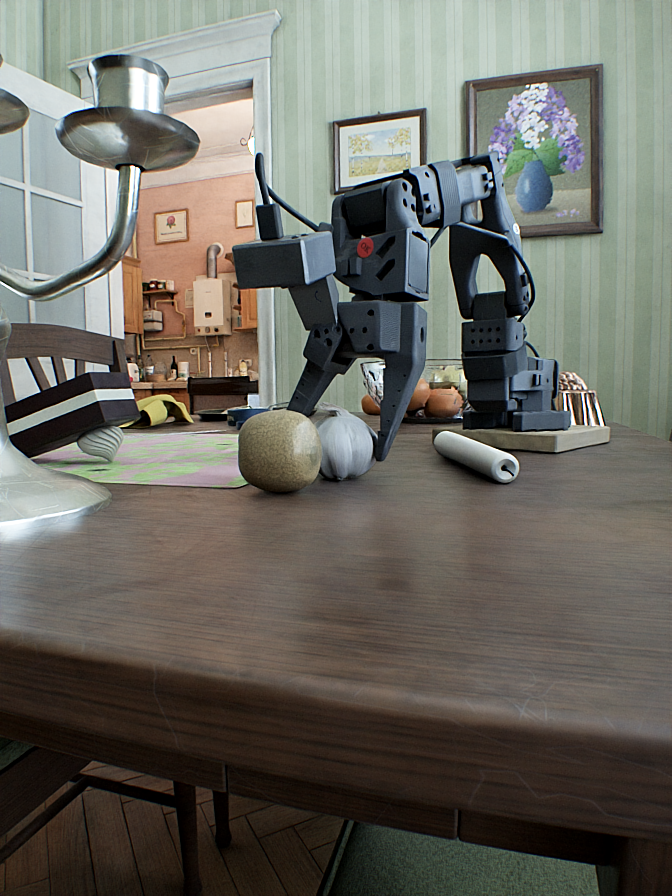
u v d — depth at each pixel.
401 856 0.396
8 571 0.190
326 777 0.117
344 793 0.239
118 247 0.235
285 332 2.590
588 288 2.198
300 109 2.452
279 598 0.165
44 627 0.145
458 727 0.107
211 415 1.109
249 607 0.158
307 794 0.244
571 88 2.121
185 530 0.247
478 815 0.222
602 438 0.584
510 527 0.244
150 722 0.129
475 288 0.538
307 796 0.245
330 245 0.315
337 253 0.371
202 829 1.033
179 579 0.182
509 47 2.175
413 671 0.121
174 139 0.220
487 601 0.160
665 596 0.160
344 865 0.397
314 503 0.302
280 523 0.258
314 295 0.343
